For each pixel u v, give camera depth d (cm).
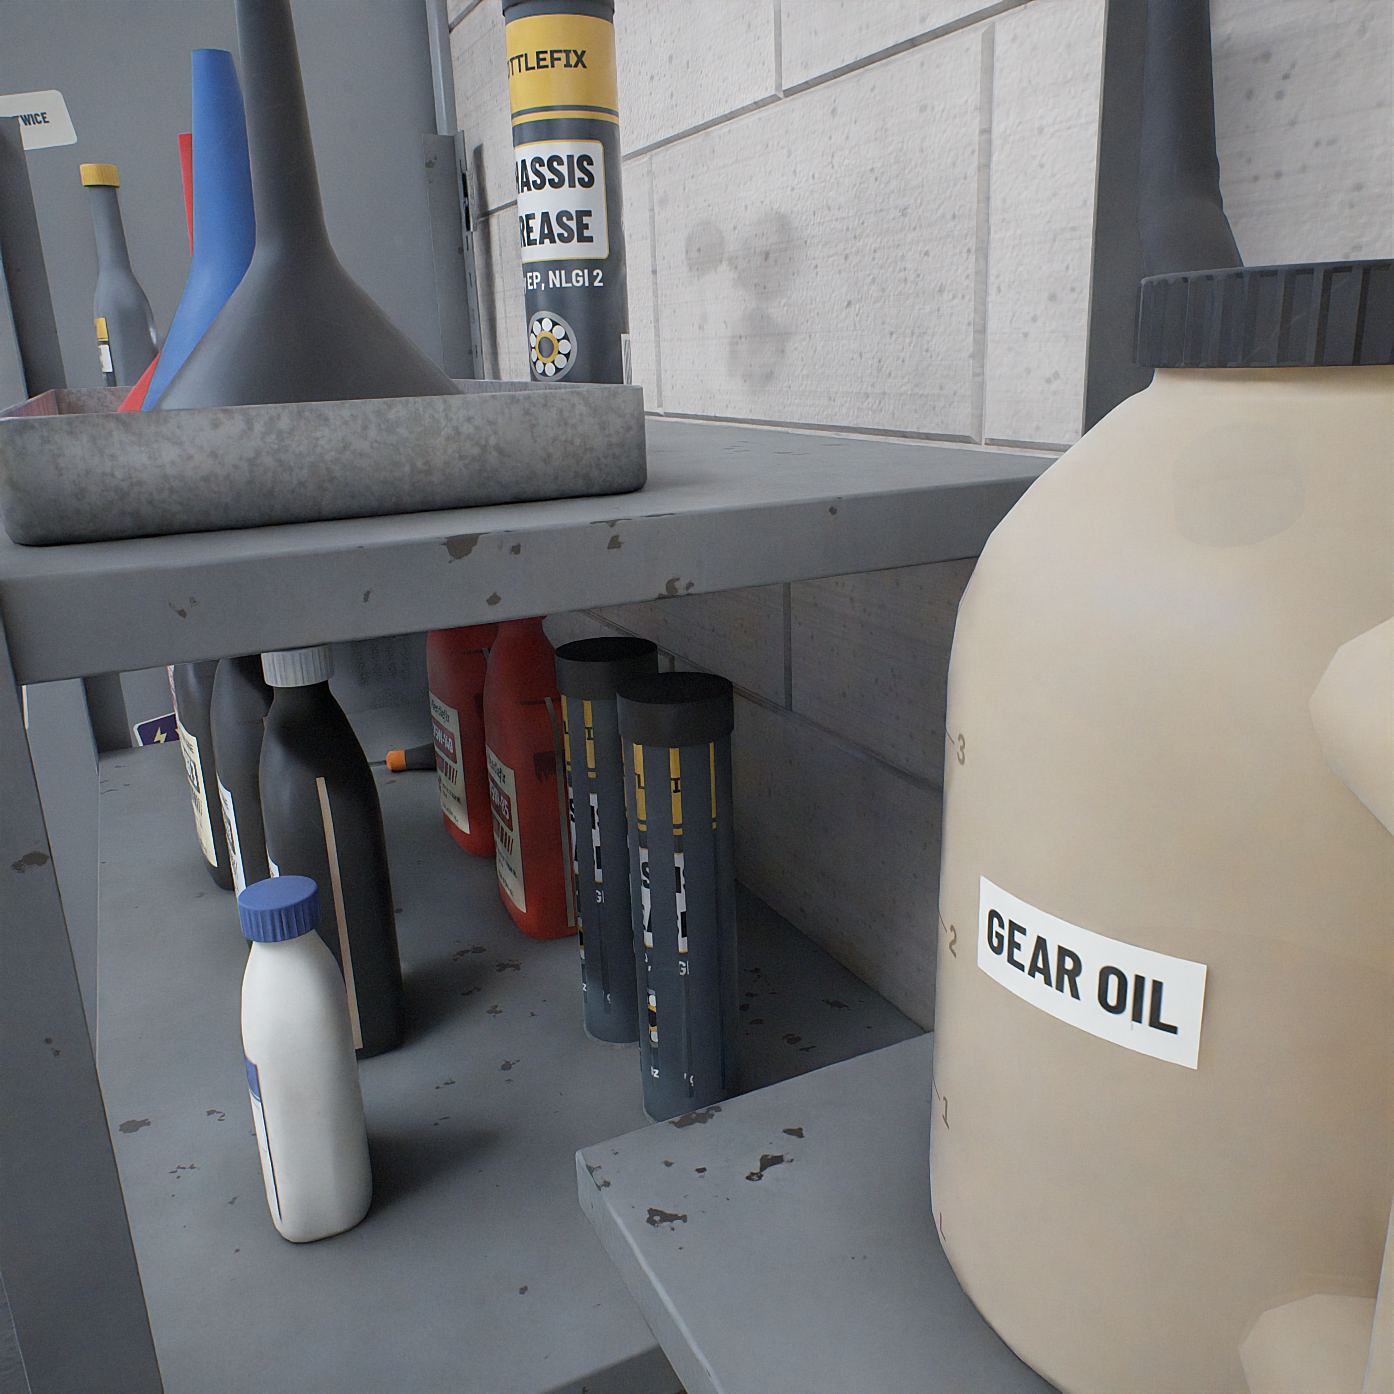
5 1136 34.7
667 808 56.0
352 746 67.8
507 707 78.6
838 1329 31.5
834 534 42.8
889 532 43.9
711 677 58.5
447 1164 59.7
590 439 43.8
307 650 67.3
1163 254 37.3
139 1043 71.3
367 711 136.7
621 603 39.8
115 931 85.6
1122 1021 25.0
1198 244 36.6
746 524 41.1
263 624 34.8
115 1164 36.4
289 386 43.1
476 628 94.3
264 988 52.5
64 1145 35.5
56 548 36.7
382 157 134.8
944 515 44.8
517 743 77.7
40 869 33.4
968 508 45.2
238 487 38.8
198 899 90.2
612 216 58.9
